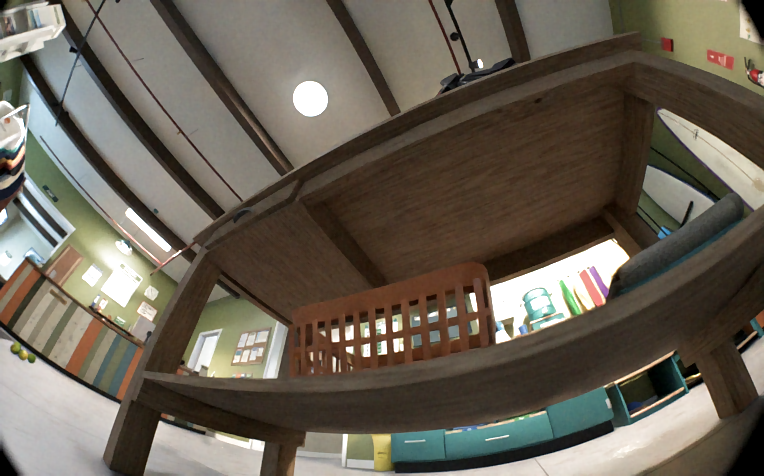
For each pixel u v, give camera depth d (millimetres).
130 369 2207
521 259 796
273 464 601
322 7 1945
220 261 732
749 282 135
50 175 2660
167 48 2009
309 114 2683
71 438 222
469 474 974
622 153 536
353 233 782
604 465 374
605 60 366
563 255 720
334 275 758
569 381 254
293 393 221
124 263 4053
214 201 3557
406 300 337
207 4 1769
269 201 639
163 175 3207
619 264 1584
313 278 771
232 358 3718
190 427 2566
